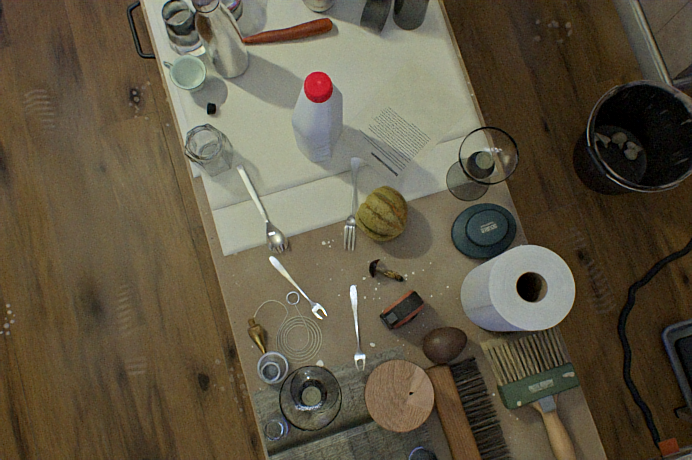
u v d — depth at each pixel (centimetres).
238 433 186.2
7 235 195.7
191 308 192.1
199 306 192.2
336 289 119.2
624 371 187.9
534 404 112.9
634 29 201.3
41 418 187.0
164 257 194.6
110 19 207.3
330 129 107.4
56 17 207.4
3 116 201.9
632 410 187.4
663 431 186.5
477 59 205.2
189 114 124.7
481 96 203.2
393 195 113.8
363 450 114.5
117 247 195.1
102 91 203.3
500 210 118.5
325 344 117.6
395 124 124.4
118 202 197.4
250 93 125.5
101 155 199.9
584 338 190.8
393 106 125.0
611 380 188.8
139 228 196.1
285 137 124.0
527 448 114.7
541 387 112.5
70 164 199.4
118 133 201.0
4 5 208.1
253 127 124.3
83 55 205.3
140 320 191.5
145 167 199.3
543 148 200.4
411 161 123.2
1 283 193.4
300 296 119.0
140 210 197.0
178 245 195.3
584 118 202.0
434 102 125.1
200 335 190.8
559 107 202.5
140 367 189.3
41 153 200.0
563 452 110.9
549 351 115.1
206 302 192.4
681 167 179.4
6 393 188.1
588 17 207.5
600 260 194.6
